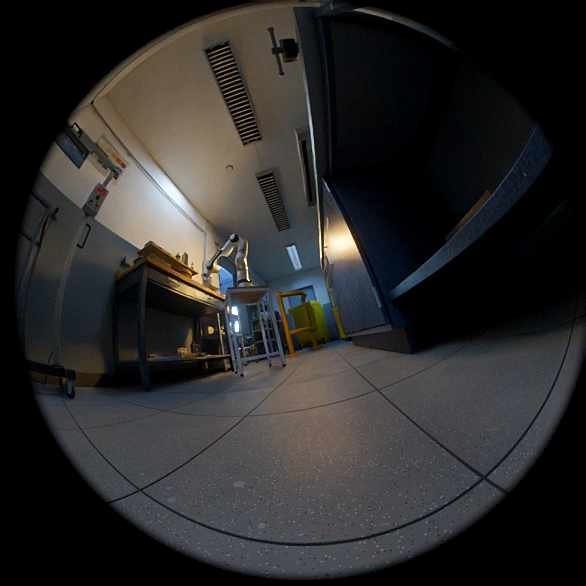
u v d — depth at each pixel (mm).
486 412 75
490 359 158
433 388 197
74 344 371
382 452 111
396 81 251
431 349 414
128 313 974
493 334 232
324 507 57
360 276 643
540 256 175
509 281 357
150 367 1044
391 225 592
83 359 415
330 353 1437
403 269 536
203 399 491
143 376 622
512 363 102
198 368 1696
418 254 544
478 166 331
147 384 621
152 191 1383
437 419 120
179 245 1921
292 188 2741
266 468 122
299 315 5035
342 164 678
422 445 94
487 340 229
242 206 2824
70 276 413
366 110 407
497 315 322
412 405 181
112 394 389
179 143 1324
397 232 580
